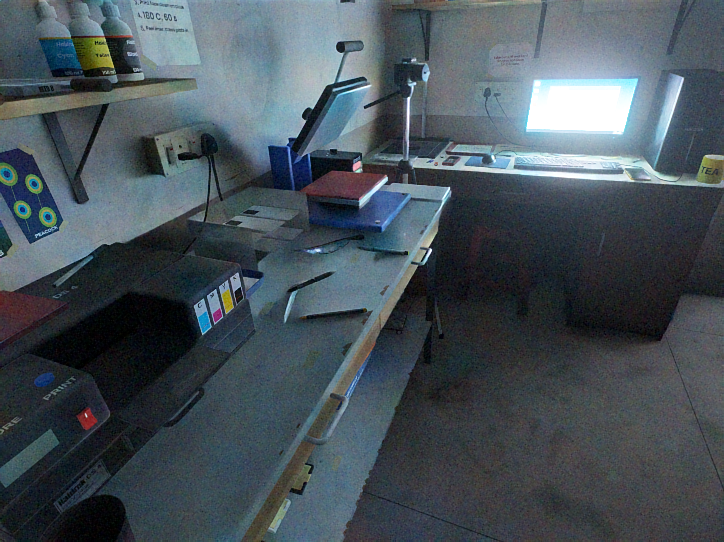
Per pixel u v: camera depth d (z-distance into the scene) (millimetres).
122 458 540
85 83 540
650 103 1942
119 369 594
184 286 646
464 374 1786
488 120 2234
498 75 2115
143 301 640
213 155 1077
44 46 660
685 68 1838
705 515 1242
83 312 592
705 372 1749
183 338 651
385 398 1370
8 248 731
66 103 531
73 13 622
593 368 1791
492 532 1218
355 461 1170
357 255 1066
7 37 685
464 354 1898
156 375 580
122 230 934
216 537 468
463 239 2574
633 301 1870
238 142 1254
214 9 1088
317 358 725
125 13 865
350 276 972
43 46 662
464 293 2267
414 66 1498
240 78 1220
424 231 1183
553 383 1723
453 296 2324
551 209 2294
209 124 1069
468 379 1759
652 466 1384
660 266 1758
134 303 652
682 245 1689
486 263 2594
